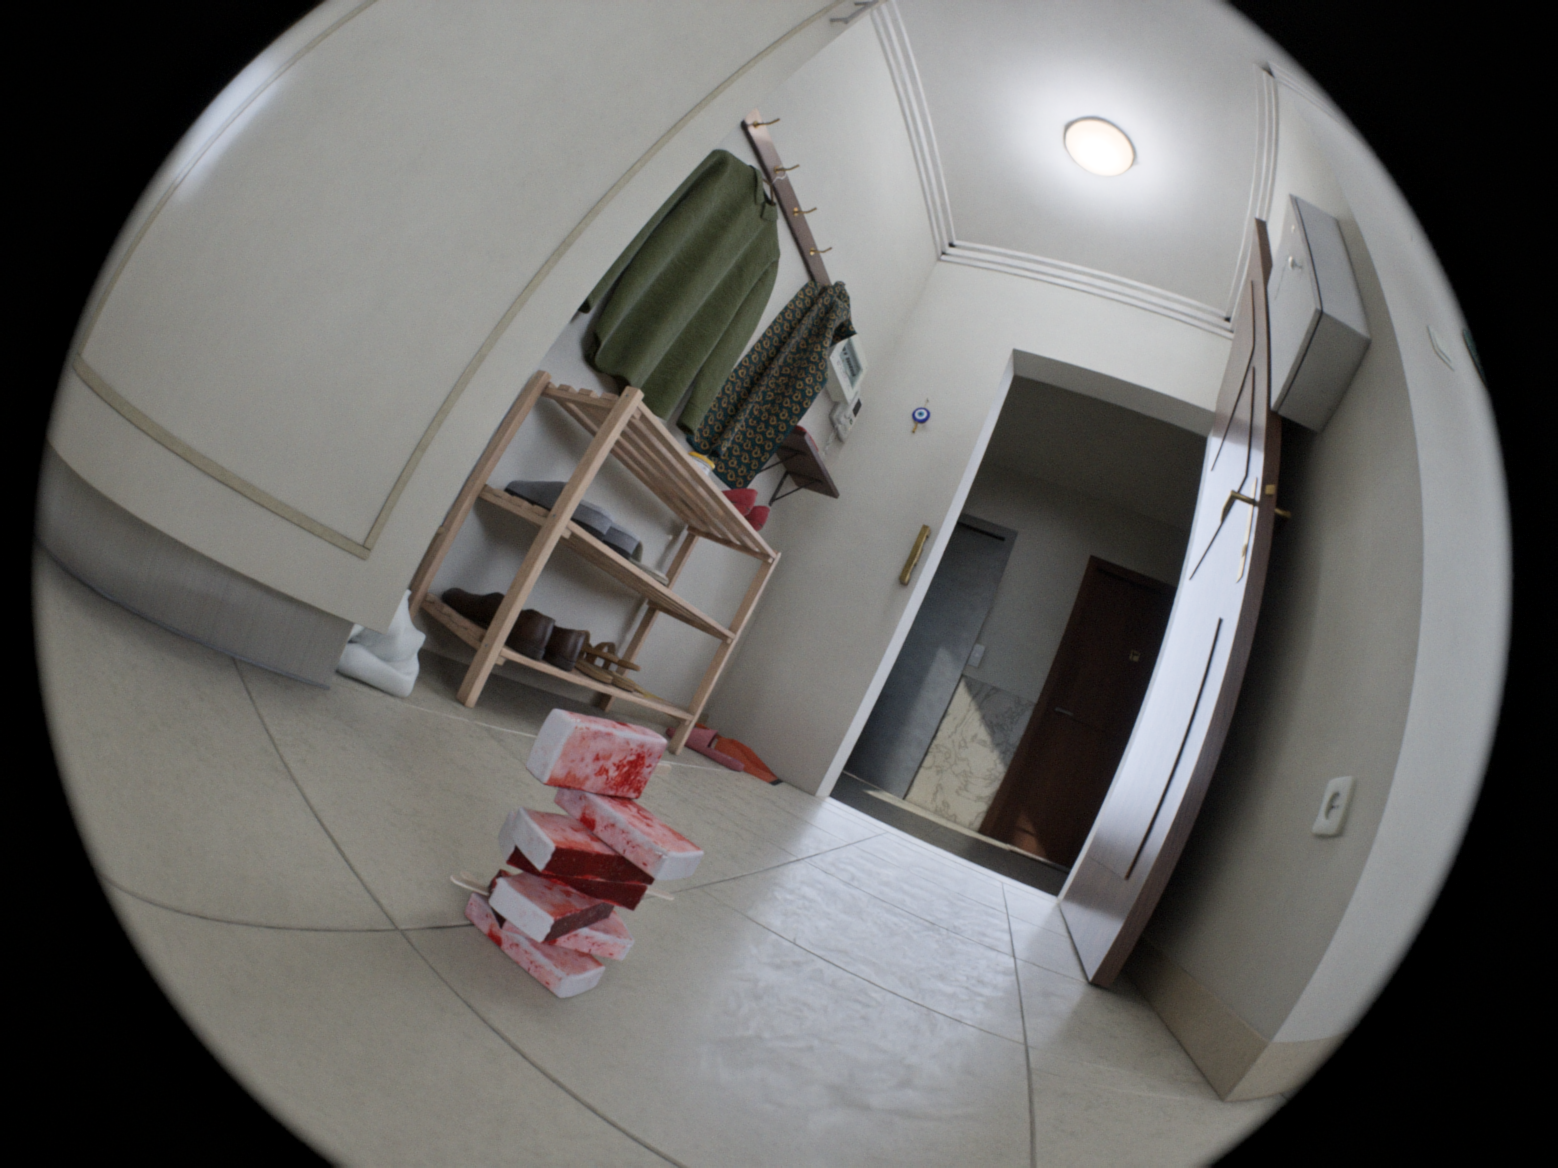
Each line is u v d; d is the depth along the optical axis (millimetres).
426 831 456
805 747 2251
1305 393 887
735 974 489
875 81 1782
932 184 2407
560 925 323
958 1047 462
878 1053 413
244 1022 114
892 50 1728
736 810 1286
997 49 1553
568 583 1527
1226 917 683
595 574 1604
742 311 1619
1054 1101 356
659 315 1347
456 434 599
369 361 475
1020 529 4535
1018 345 2539
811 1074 347
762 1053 359
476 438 624
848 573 2437
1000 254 2681
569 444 1369
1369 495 649
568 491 1024
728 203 1408
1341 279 676
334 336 431
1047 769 3917
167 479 317
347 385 464
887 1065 393
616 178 627
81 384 174
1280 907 524
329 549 505
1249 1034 370
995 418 2636
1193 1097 331
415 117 380
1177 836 854
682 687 2189
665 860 355
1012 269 2675
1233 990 507
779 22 689
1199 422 2239
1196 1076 397
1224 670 925
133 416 259
